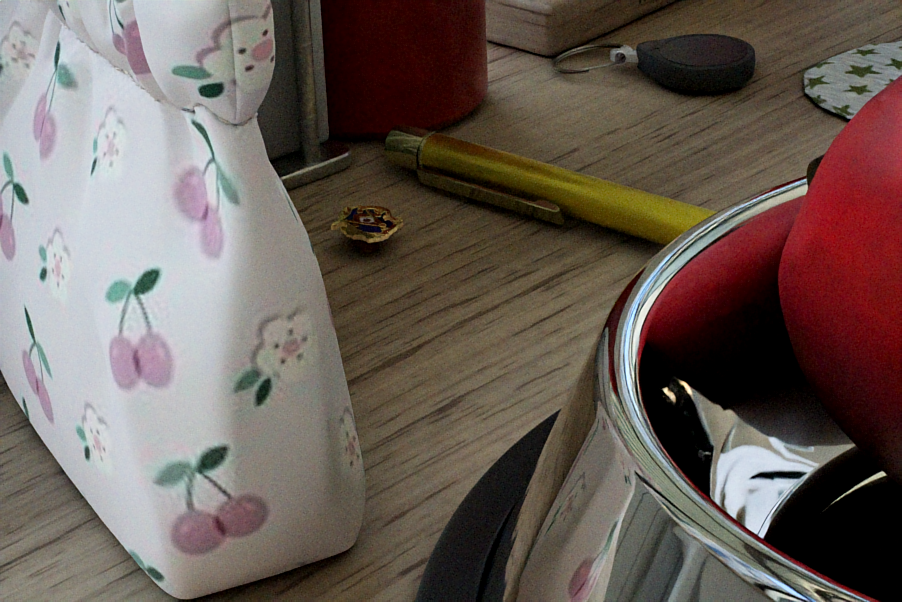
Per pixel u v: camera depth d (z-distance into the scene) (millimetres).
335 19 518
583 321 445
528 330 442
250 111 329
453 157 500
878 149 332
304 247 345
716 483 348
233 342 335
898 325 329
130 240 347
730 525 280
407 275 467
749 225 366
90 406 364
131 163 348
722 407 355
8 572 371
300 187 510
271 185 335
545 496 325
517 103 552
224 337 335
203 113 330
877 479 379
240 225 332
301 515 353
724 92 553
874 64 560
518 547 331
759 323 366
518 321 446
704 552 279
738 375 360
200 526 348
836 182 339
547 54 578
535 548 321
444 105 533
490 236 483
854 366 337
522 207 488
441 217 492
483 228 486
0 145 393
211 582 356
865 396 338
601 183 479
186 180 341
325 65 525
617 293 455
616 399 311
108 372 354
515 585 325
